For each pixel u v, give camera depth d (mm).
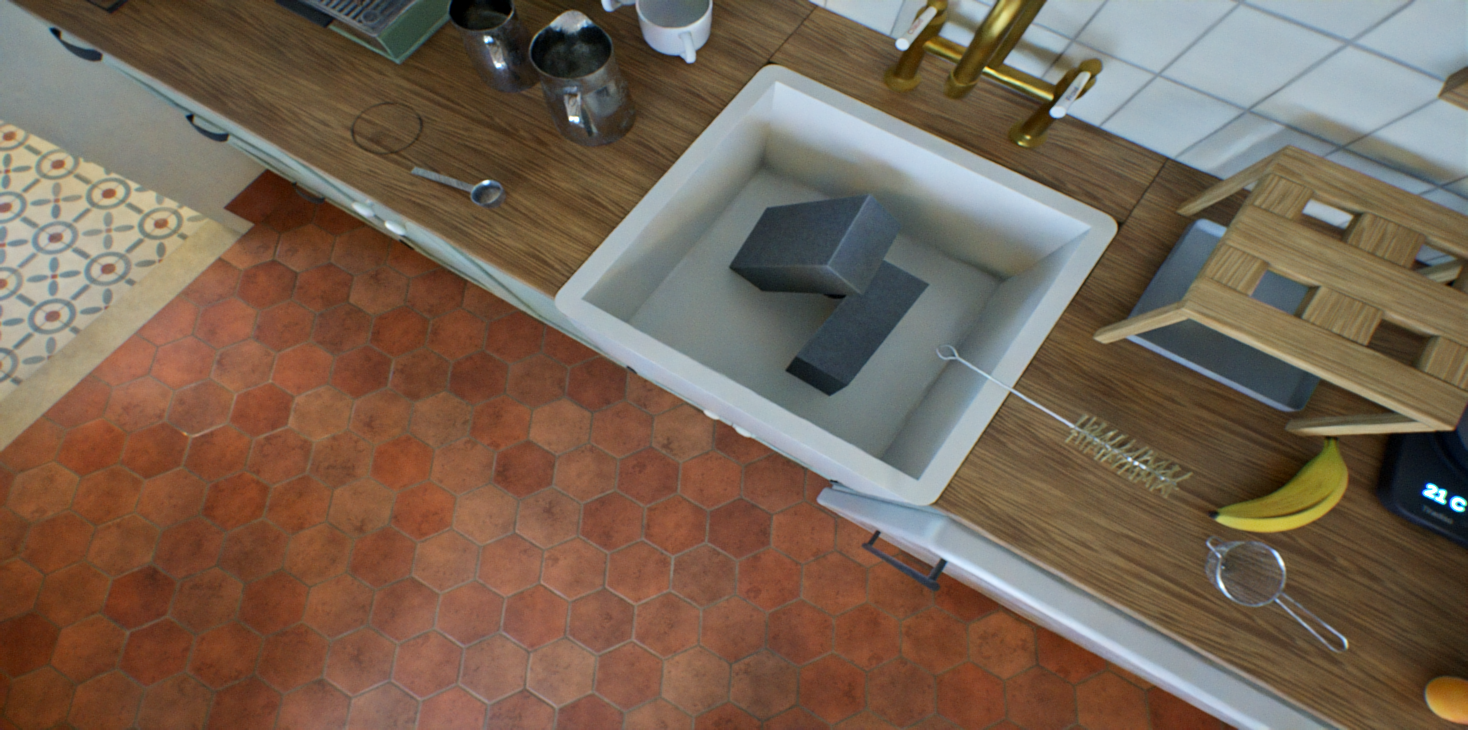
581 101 653
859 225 738
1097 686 1377
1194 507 622
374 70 770
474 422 1546
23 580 1454
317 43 781
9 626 1427
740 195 963
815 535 1468
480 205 700
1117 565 608
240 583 1448
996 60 654
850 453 635
